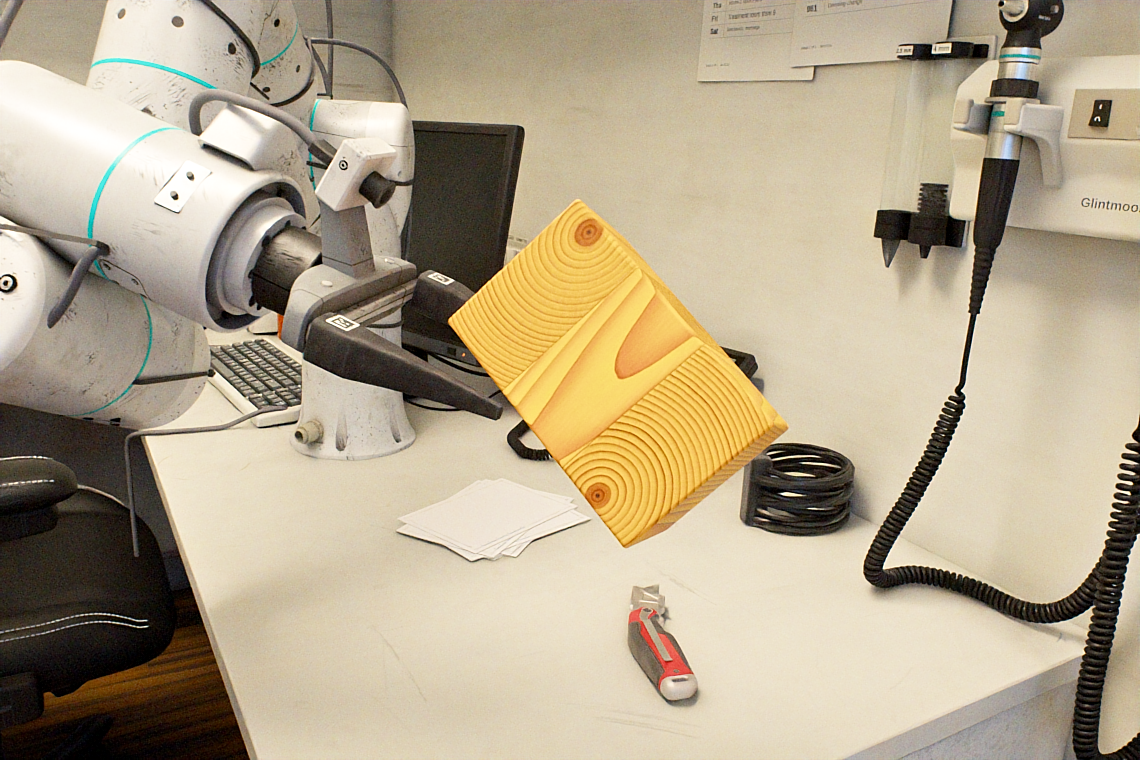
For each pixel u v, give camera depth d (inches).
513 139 46.83
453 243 49.84
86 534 49.93
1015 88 26.99
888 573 33.08
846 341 39.45
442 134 50.68
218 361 56.12
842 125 38.49
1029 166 28.81
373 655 27.75
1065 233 30.51
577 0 55.75
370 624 29.45
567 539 36.18
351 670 26.95
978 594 32.35
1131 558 29.60
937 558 35.96
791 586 33.20
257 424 47.02
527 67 62.09
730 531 37.58
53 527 35.38
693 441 16.07
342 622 29.49
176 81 24.01
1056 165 27.70
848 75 37.95
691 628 30.09
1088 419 30.43
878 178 37.11
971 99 27.69
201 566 32.68
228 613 29.70
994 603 31.83
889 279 37.11
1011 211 29.62
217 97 19.58
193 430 46.07
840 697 26.71
